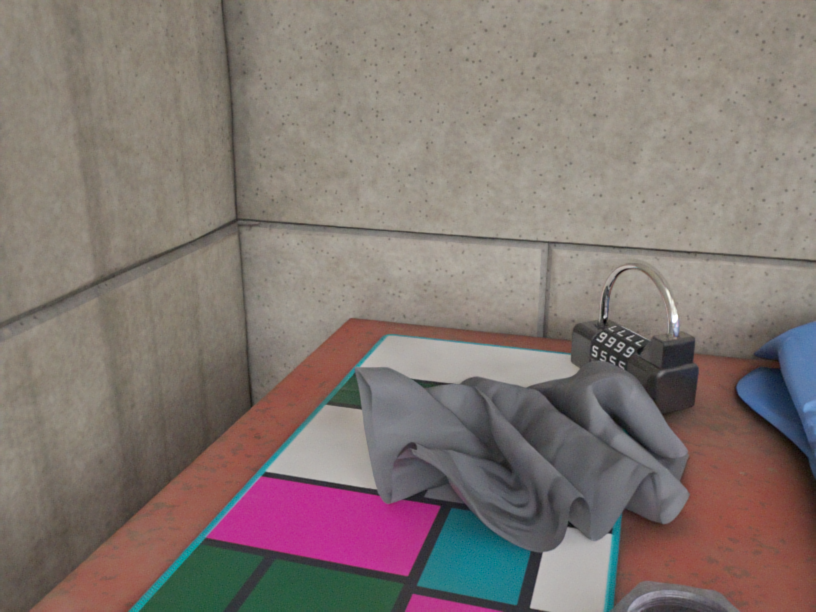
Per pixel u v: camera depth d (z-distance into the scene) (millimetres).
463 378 541
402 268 643
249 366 714
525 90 574
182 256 589
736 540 374
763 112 535
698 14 528
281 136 638
